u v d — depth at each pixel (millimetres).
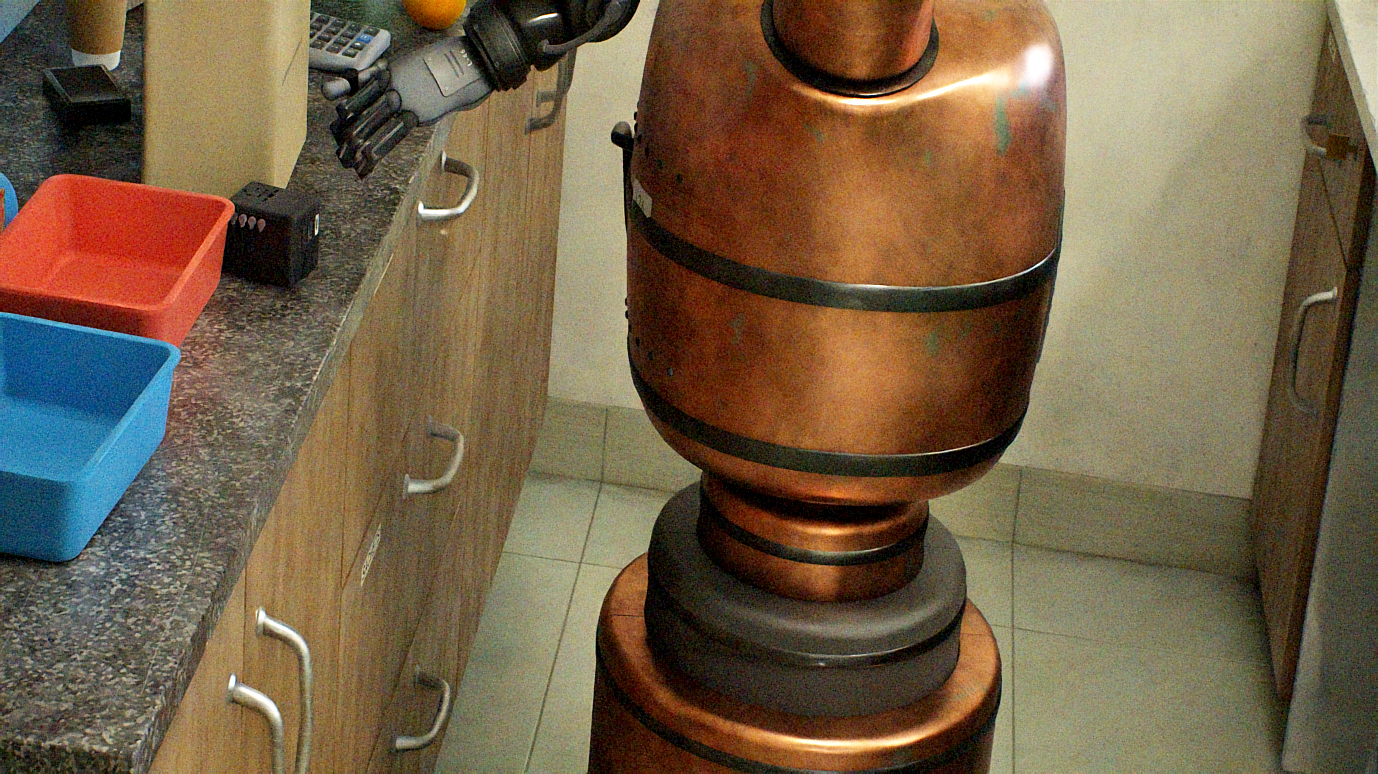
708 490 2751
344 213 2558
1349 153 3592
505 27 2316
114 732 1816
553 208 4004
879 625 2682
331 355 2324
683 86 2542
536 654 3809
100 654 1893
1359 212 3502
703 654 2713
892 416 2568
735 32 2501
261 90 2470
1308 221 3872
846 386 2551
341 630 2627
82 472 1962
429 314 2962
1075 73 3984
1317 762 3740
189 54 2462
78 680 1863
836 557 2689
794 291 2519
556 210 4045
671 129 2558
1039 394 4140
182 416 2193
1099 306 4089
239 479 2117
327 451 2463
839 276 2513
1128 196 4033
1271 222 4024
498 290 3498
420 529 3054
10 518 1974
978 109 2499
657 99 2582
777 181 2496
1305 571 3659
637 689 2724
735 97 2500
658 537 2784
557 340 4187
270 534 2254
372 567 2765
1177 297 4073
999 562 4156
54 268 2383
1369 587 3655
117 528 2037
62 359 2158
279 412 2215
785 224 2506
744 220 2517
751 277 2526
